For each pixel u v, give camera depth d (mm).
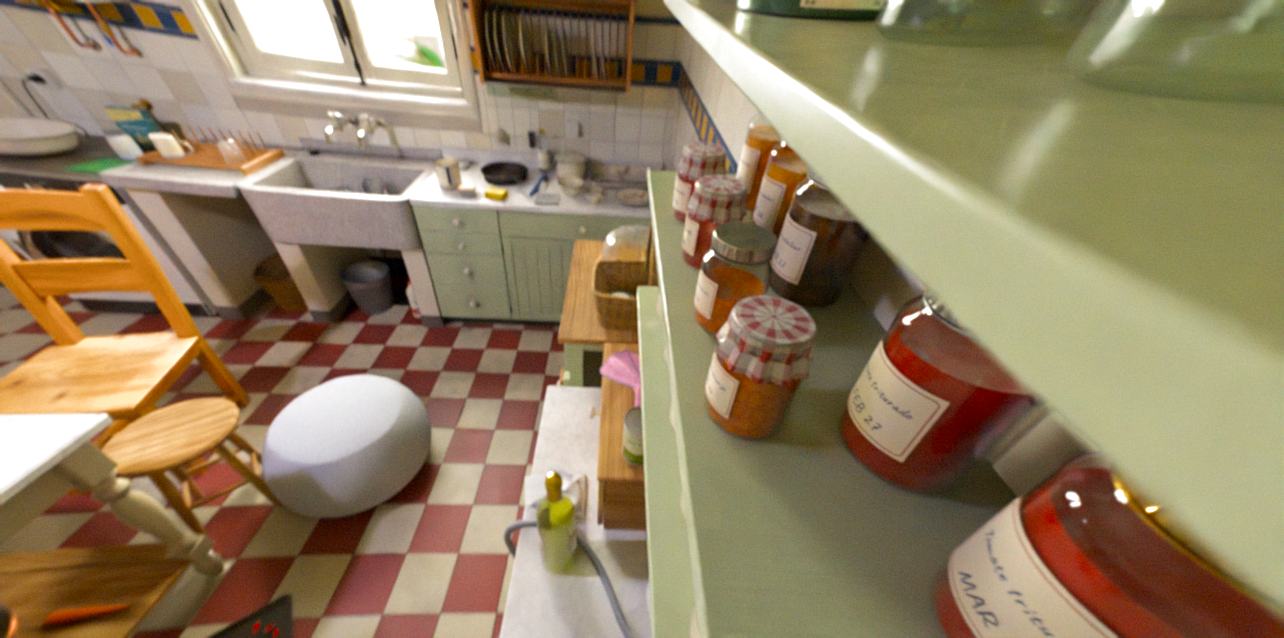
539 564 956
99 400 1737
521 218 2353
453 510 1922
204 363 2107
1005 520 253
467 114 2579
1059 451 339
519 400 2411
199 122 2668
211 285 2664
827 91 157
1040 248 75
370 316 2906
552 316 2774
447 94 2605
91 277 1878
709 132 1564
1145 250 70
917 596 306
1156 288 63
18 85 2612
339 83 2589
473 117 2582
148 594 1508
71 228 1791
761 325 339
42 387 1784
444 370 2560
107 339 1978
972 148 109
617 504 949
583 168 2557
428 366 2579
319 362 2566
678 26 2319
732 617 287
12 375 1819
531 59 2369
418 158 2718
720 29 314
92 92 2607
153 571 1556
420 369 2558
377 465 1775
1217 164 99
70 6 2349
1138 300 63
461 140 2679
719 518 336
